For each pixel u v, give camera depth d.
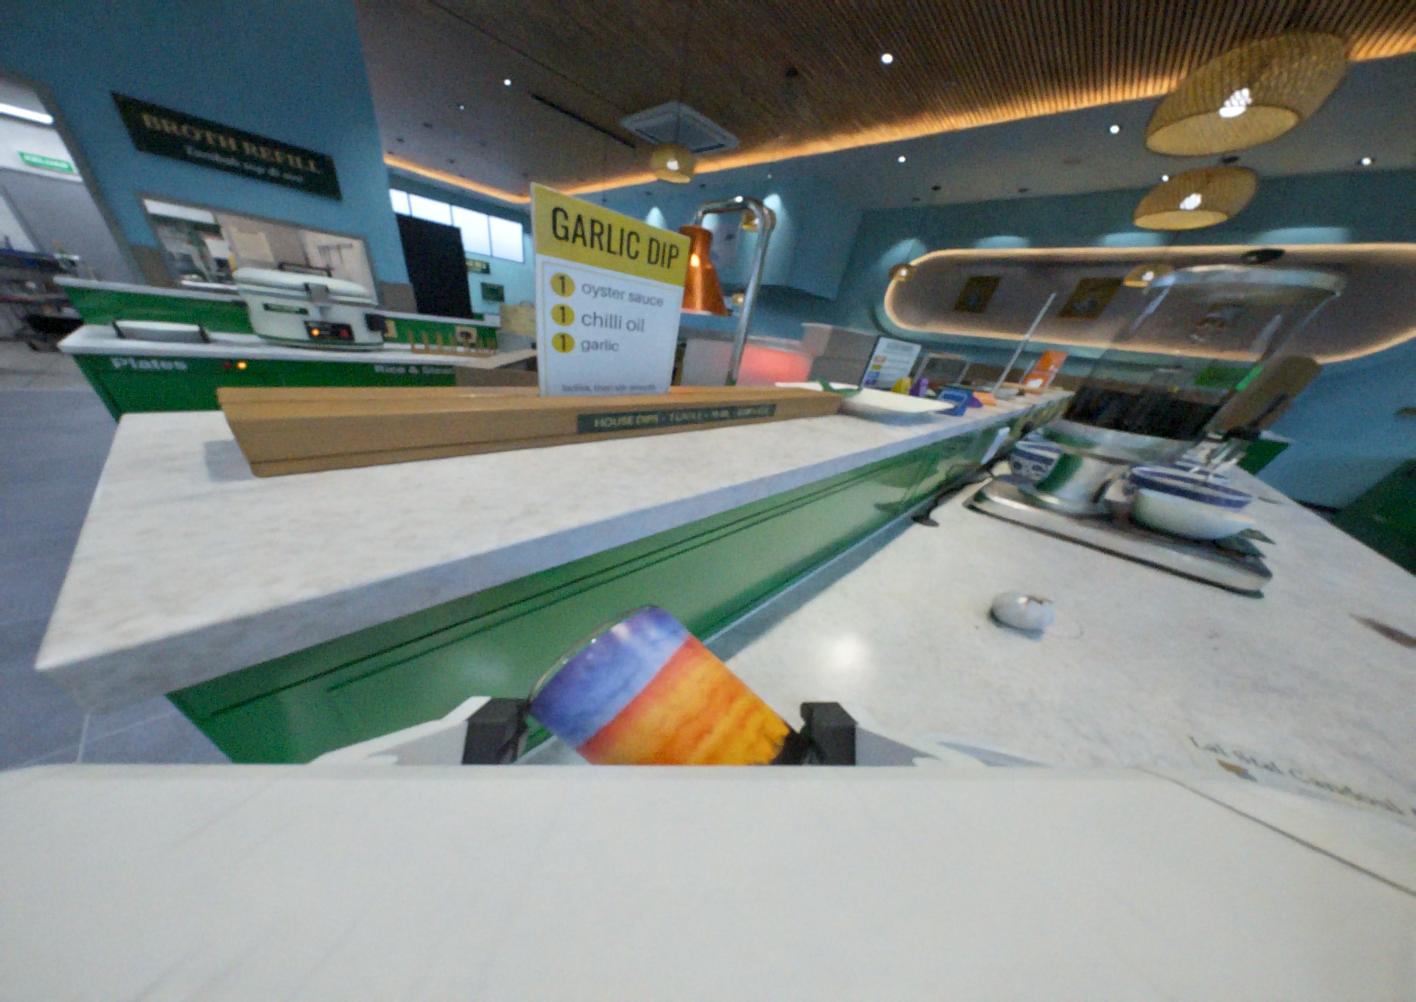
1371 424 3.699
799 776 0.062
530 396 0.233
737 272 5.913
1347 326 3.617
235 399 0.157
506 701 0.103
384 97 4.456
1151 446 0.573
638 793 0.057
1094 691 0.331
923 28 2.576
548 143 5.098
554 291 0.213
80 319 4.018
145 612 0.087
